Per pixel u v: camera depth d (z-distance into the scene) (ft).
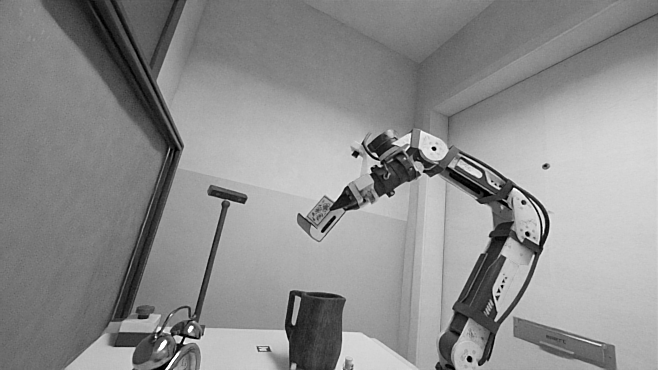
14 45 0.757
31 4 0.777
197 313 2.349
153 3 2.428
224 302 3.677
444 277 4.708
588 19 3.093
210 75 4.138
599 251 2.895
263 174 4.222
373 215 4.976
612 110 3.082
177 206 3.637
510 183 1.637
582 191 3.161
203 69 4.108
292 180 4.413
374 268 4.787
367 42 5.679
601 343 2.706
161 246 3.480
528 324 3.320
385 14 5.134
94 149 1.303
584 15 3.123
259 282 3.916
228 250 3.813
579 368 2.819
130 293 2.228
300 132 4.630
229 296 3.716
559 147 3.503
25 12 0.764
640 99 2.882
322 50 5.138
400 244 5.125
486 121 4.675
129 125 1.627
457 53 5.105
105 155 1.440
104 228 1.601
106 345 1.860
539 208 1.654
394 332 4.733
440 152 1.707
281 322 3.950
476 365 1.405
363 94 5.382
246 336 2.436
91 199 1.413
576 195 3.207
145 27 2.394
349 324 4.399
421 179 5.122
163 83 3.292
